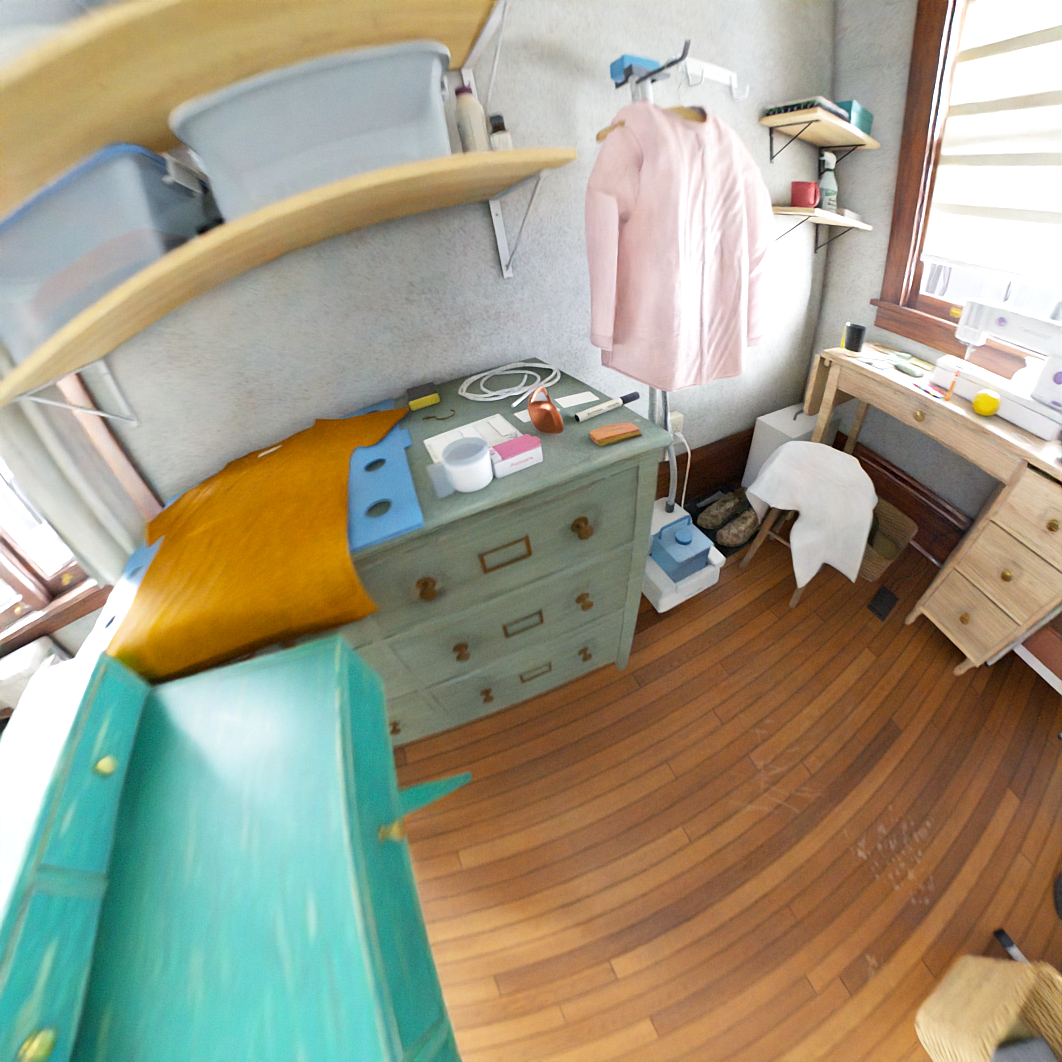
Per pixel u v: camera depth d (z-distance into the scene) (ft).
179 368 2.052
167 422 2.226
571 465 1.626
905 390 2.097
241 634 1.307
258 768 0.901
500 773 2.858
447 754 3.063
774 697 2.758
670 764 2.609
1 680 1.903
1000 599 1.537
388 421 2.349
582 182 2.215
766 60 1.492
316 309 2.258
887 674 2.434
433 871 2.233
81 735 0.717
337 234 1.950
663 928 1.595
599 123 1.892
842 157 2.016
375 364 2.680
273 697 1.110
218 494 2.095
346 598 1.377
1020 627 1.343
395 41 0.980
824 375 3.119
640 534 2.132
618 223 1.667
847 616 3.075
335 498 1.730
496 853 2.313
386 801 1.052
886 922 0.975
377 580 1.657
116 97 0.533
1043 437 1.133
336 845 0.720
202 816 0.755
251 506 1.866
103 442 1.976
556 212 2.340
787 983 0.975
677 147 1.302
